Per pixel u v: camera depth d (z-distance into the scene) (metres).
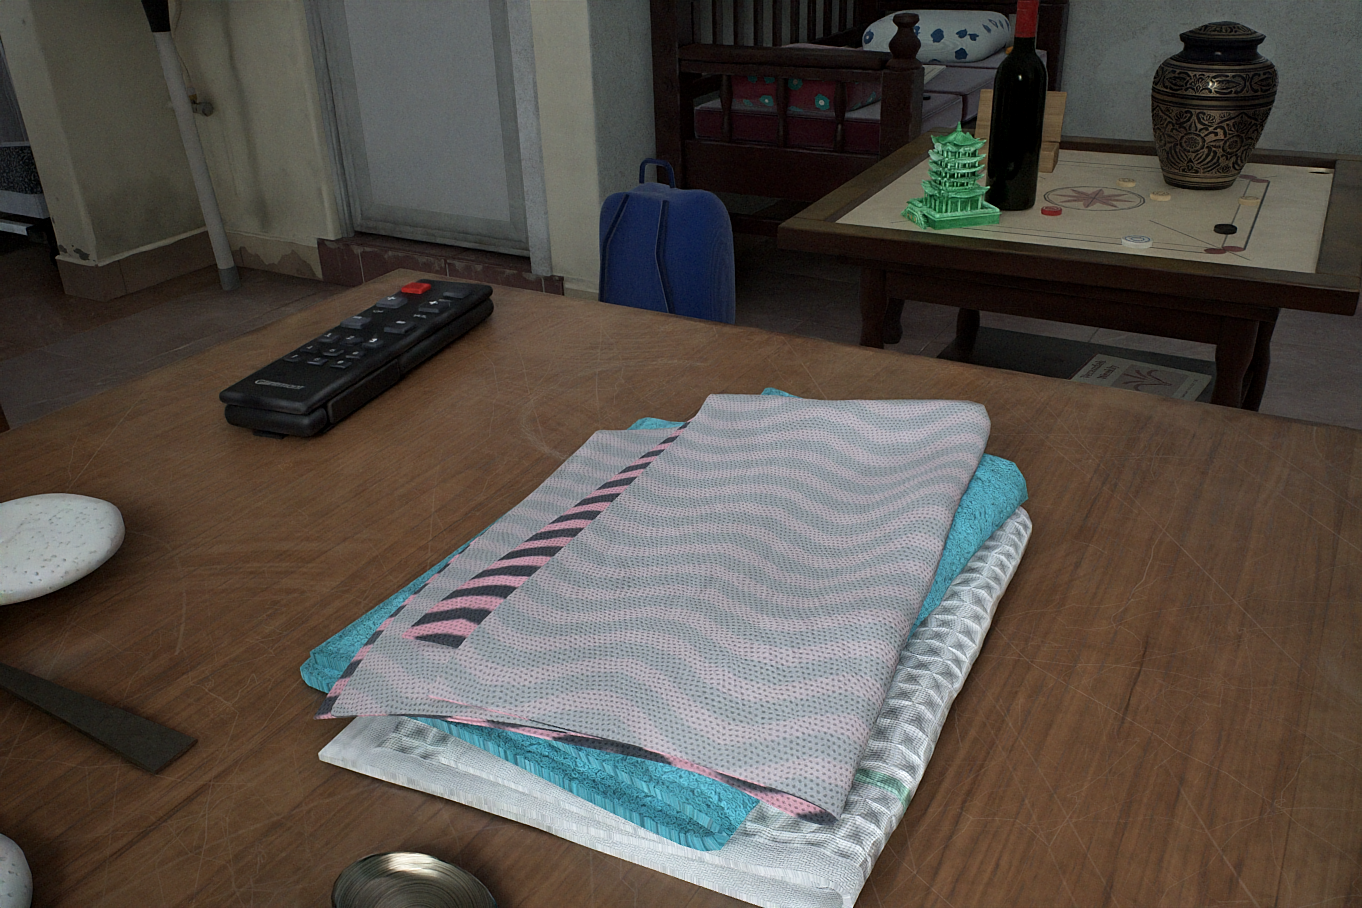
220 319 2.935
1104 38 3.445
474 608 0.356
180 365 0.616
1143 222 1.715
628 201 2.415
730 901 0.288
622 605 0.350
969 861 0.297
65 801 0.327
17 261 3.443
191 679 0.375
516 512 0.432
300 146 3.025
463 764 0.323
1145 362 2.102
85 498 0.443
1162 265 1.488
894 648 0.320
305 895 0.294
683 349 0.613
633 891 0.292
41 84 2.858
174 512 0.474
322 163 3.022
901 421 0.433
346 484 0.490
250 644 0.391
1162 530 0.436
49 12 2.812
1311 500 0.452
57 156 2.941
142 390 0.588
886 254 1.645
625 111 2.645
